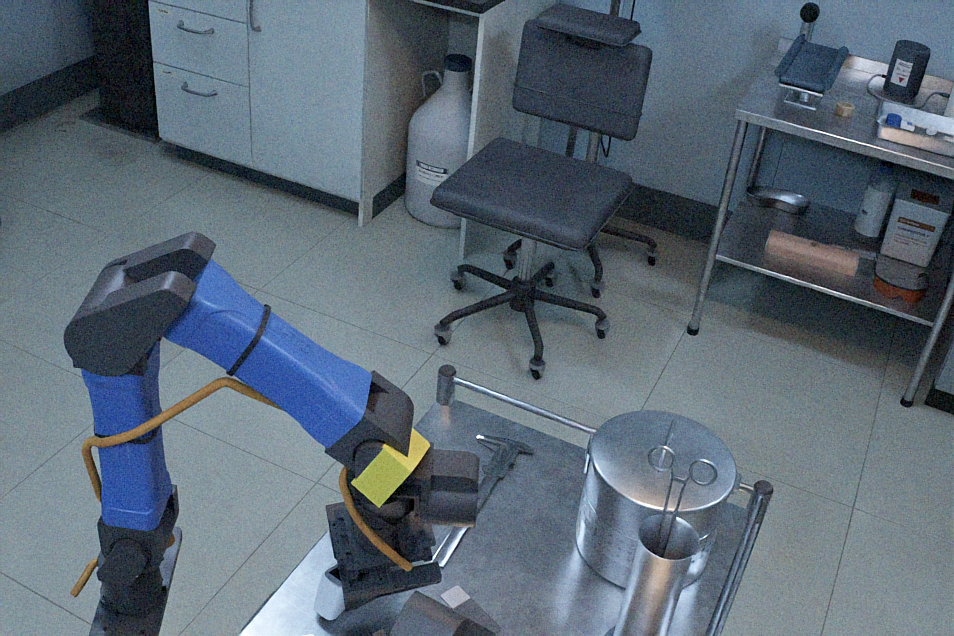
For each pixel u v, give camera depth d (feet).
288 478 8.037
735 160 8.993
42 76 12.962
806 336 10.213
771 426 9.004
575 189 8.970
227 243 10.832
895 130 8.309
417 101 11.557
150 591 3.422
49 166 11.971
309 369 2.829
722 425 8.968
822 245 9.567
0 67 12.274
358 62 10.189
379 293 10.269
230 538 7.473
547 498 4.119
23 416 8.362
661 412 3.905
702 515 3.533
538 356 9.117
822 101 9.007
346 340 9.584
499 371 9.376
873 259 9.725
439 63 11.765
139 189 11.658
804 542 7.856
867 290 9.248
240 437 8.380
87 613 6.797
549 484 4.186
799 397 9.380
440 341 9.555
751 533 3.844
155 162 12.231
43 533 7.343
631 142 11.437
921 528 8.058
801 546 7.819
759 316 10.448
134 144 12.589
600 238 11.509
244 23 10.612
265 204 11.575
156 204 11.402
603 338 9.882
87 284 10.013
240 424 8.511
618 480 3.574
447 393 4.510
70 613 6.788
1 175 11.713
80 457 8.028
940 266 9.730
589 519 3.738
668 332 10.088
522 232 8.557
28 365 8.911
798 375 9.661
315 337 9.586
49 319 9.492
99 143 12.550
